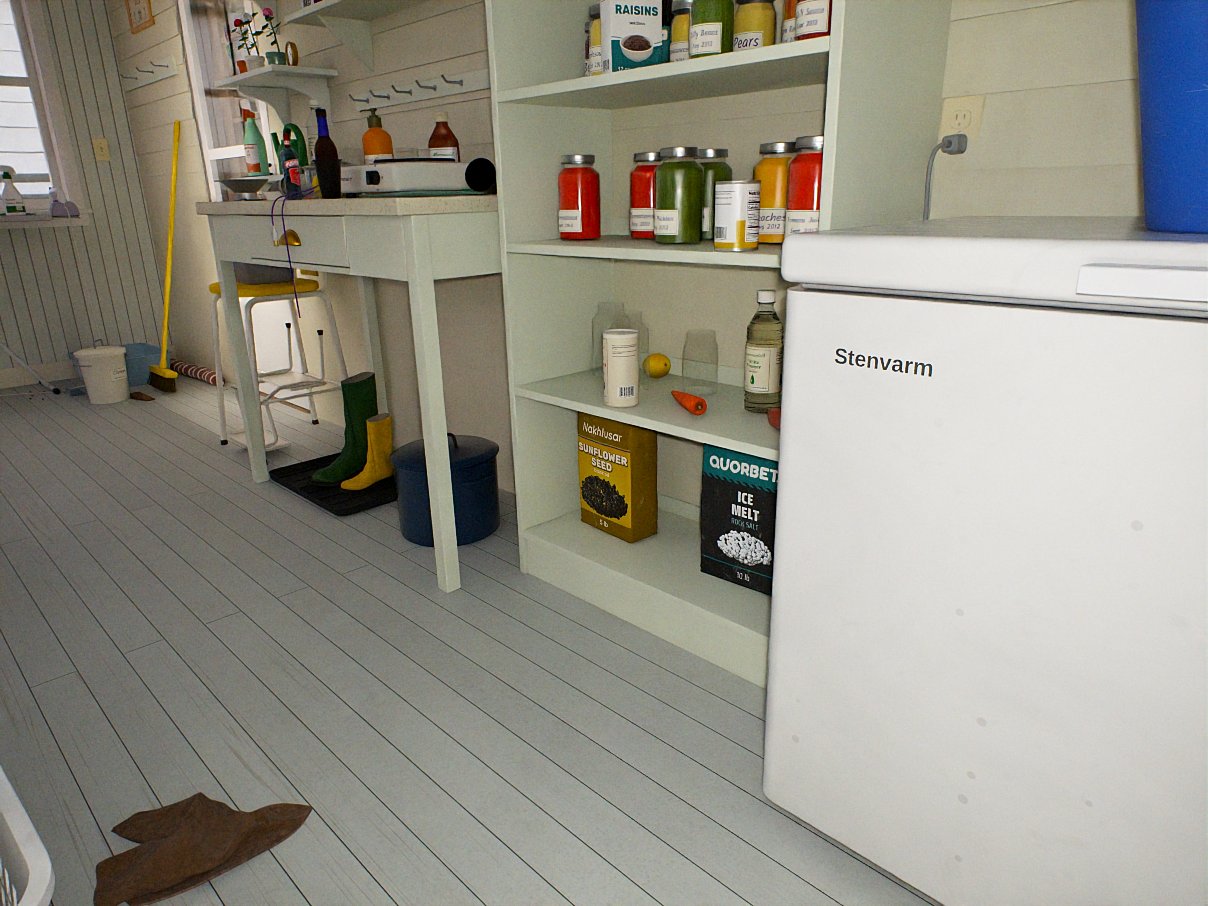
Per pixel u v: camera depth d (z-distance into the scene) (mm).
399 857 1141
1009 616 844
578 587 1845
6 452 3068
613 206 1920
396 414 2935
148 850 1132
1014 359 779
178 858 1101
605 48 1424
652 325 1917
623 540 1864
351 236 1813
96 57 4123
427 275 1672
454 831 1185
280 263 2120
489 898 1071
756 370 1526
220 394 3027
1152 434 711
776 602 1072
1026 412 783
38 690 1558
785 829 1172
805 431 972
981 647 875
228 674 1593
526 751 1350
